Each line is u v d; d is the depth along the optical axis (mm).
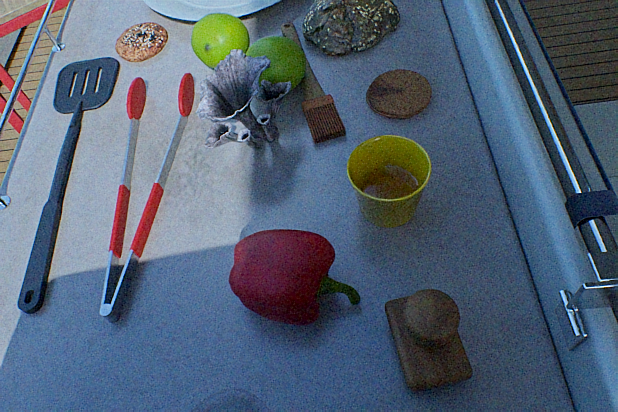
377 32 603
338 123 533
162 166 526
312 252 380
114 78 636
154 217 509
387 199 410
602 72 1712
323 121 543
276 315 397
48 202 527
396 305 391
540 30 1870
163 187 529
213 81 500
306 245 382
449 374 357
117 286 452
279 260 383
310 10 618
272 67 530
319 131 531
